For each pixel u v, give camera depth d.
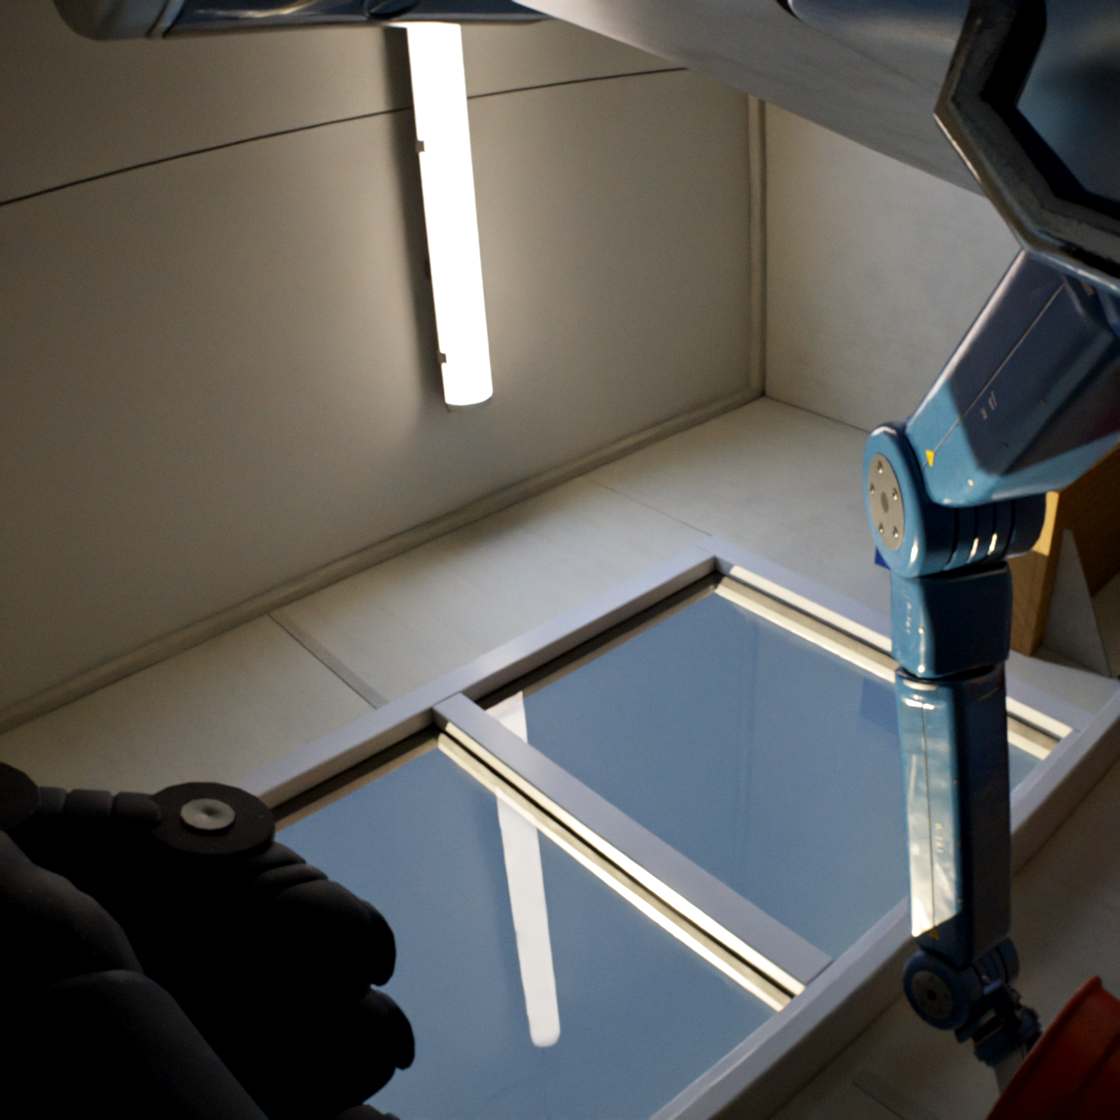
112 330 1.436
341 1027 0.147
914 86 0.132
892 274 2.020
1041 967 1.038
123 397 1.483
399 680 1.571
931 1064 0.954
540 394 2.014
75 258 1.361
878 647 1.597
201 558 1.664
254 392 1.626
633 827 1.275
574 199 1.900
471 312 1.740
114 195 1.364
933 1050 0.968
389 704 1.511
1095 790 1.261
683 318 2.194
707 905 1.159
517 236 1.848
